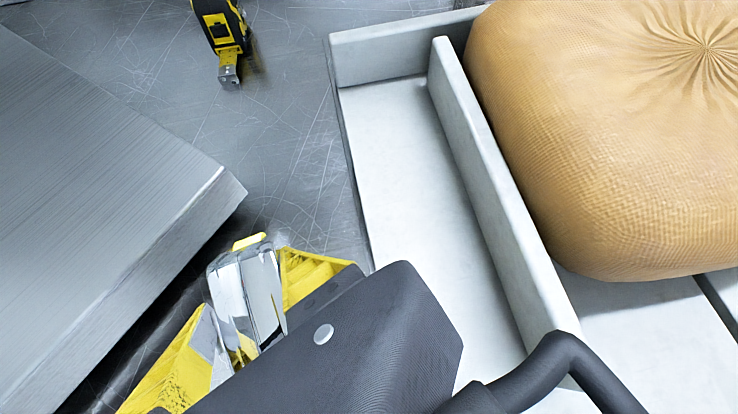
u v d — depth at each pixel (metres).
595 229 0.142
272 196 0.286
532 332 0.164
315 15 0.390
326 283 0.113
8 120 0.245
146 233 0.198
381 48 0.241
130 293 0.200
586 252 0.150
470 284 0.195
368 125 0.251
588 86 0.154
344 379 0.068
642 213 0.132
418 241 0.209
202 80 0.353
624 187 0.135
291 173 0.295
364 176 0.232
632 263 0.142
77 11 0.419
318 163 0.298
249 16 0.396
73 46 0.389
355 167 0.235
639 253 0.138
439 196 0.222
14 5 0.431
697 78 0.157
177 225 0.205
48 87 0.258
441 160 0.234
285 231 0.271
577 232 0.147
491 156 0.180
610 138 0.142
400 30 0.231
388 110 0.256
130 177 0.217
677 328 0.179
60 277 0.189
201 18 0.329
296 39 0.373
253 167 0.300
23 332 0.177
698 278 0.195
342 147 0.304
